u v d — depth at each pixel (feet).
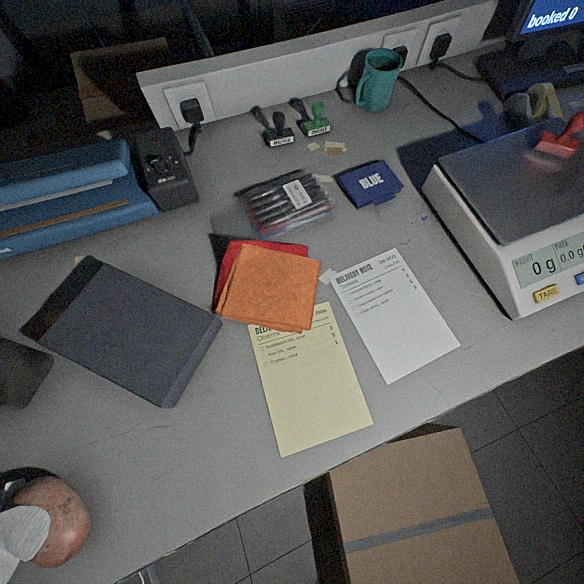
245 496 1.326
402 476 2.970
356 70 2.310
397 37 2.186
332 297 1.702
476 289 1.746
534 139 1.801
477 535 2.797
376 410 1.478
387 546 2.731
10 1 5.376
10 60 5.753
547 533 3.643
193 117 2.012
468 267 1.800
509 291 1.580
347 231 1.875
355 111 2.294
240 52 2.004
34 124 5.927
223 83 2.004
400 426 1.453
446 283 1.756
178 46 6.723
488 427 4.055
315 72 2.192
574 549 3.599
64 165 1.519
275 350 1.571
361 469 2.965
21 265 1.724
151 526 1.279
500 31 2.559
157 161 1.680
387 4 6.056
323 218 1.907
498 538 2.786
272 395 1.485
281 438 1.412
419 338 1.616
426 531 2.781
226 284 1.664
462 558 2.720
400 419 1.465
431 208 1.961
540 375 4.343
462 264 1.807
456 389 1.527
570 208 1.611
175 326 1.460
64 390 1.475
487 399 4.193
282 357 1.558
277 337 1.598
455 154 1.743
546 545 3.600
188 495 1.322
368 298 1.698
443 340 1.616
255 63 1.977
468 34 2.451
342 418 1.453
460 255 1.831
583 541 3.631
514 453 3.947
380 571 2.665
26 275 1.702
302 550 3.496
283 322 1.595
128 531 1.272
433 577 2.664
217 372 1.527
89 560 1.237
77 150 1.660
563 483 3.841
